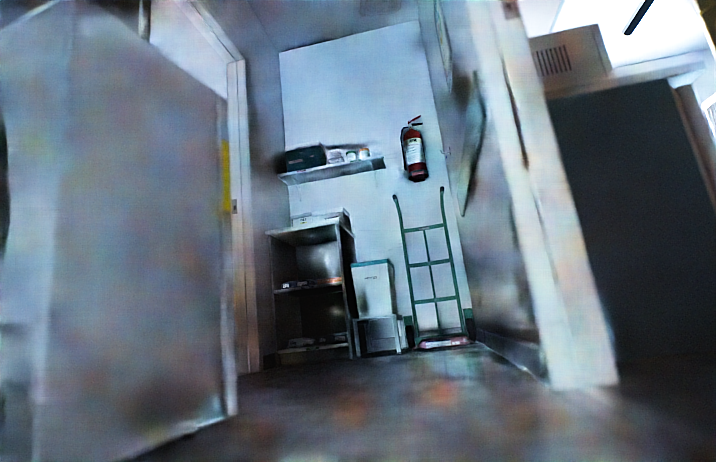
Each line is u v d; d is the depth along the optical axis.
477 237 1.919
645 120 1.316
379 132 3.335
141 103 0.856
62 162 0.670
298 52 3.685
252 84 2.945
